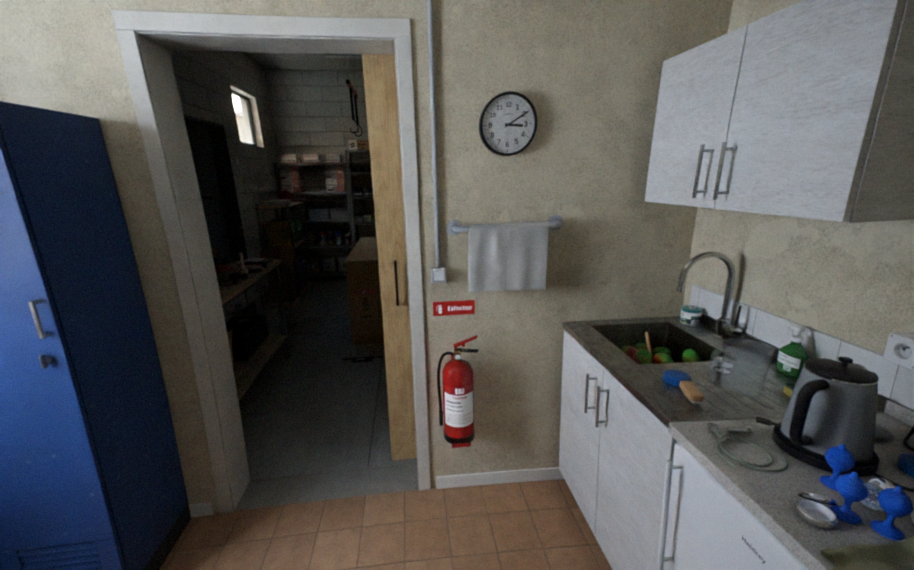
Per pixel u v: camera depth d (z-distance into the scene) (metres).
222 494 2.090
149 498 1.798
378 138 1.932
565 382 1.999
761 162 1.230
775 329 1.564
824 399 1.007
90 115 1.624
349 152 6.398
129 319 1.706
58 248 1.401
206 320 1.900
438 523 2.000
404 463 2.395
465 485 2.209
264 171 5.712
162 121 1.670
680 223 1.938
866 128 0.972
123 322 1.672
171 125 1.729
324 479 2.303
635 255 1.961
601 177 1.849
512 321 1.997
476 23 1.648
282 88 6.120
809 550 0.820
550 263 1.935
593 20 1.684
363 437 2.637
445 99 1.708
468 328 1.987
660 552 1.245
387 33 1.620
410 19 1.625
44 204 1.361
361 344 3.962
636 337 1.947
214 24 1.568
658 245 1.957
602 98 1.763
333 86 6.168
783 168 1.165
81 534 1.586
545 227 1.797
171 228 1.740
